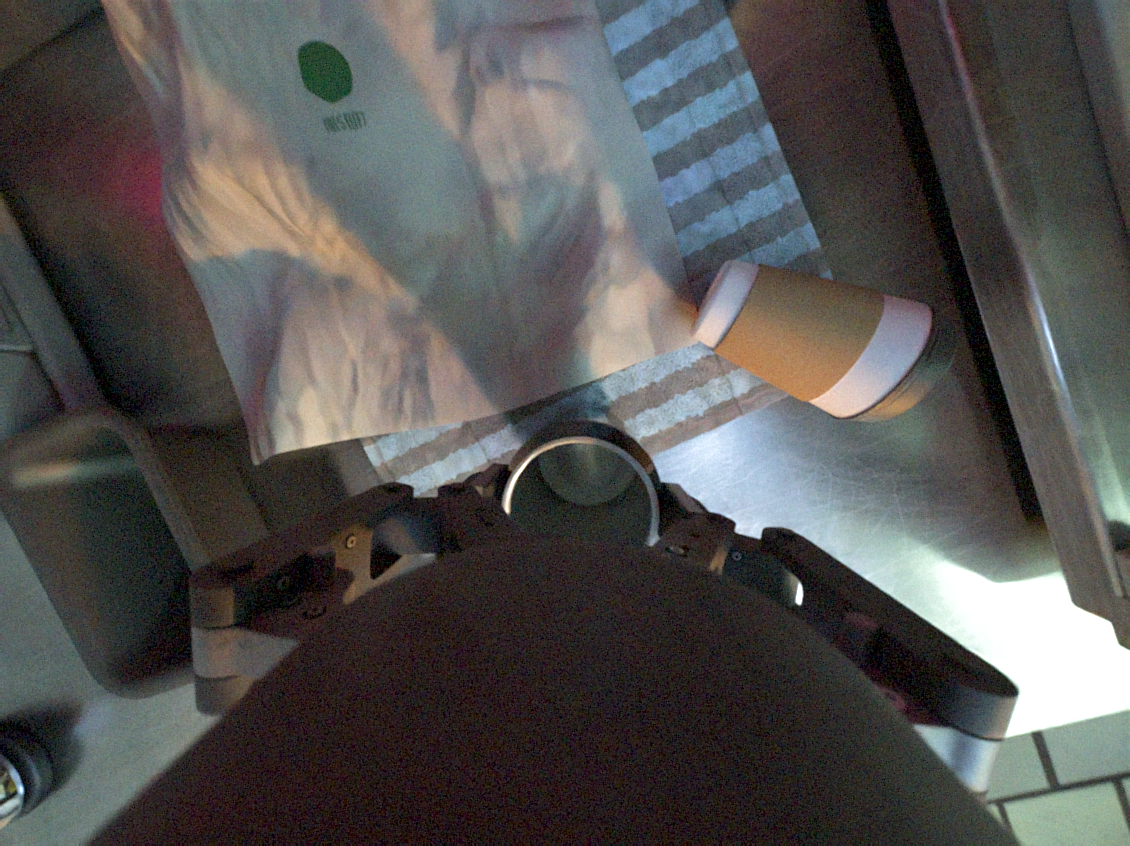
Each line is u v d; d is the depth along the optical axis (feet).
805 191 0.731
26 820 1.109
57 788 1.084
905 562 0.796
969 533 0.777
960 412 0.752
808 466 0.791
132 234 0.869
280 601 0.227
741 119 0.715
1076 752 3.721
